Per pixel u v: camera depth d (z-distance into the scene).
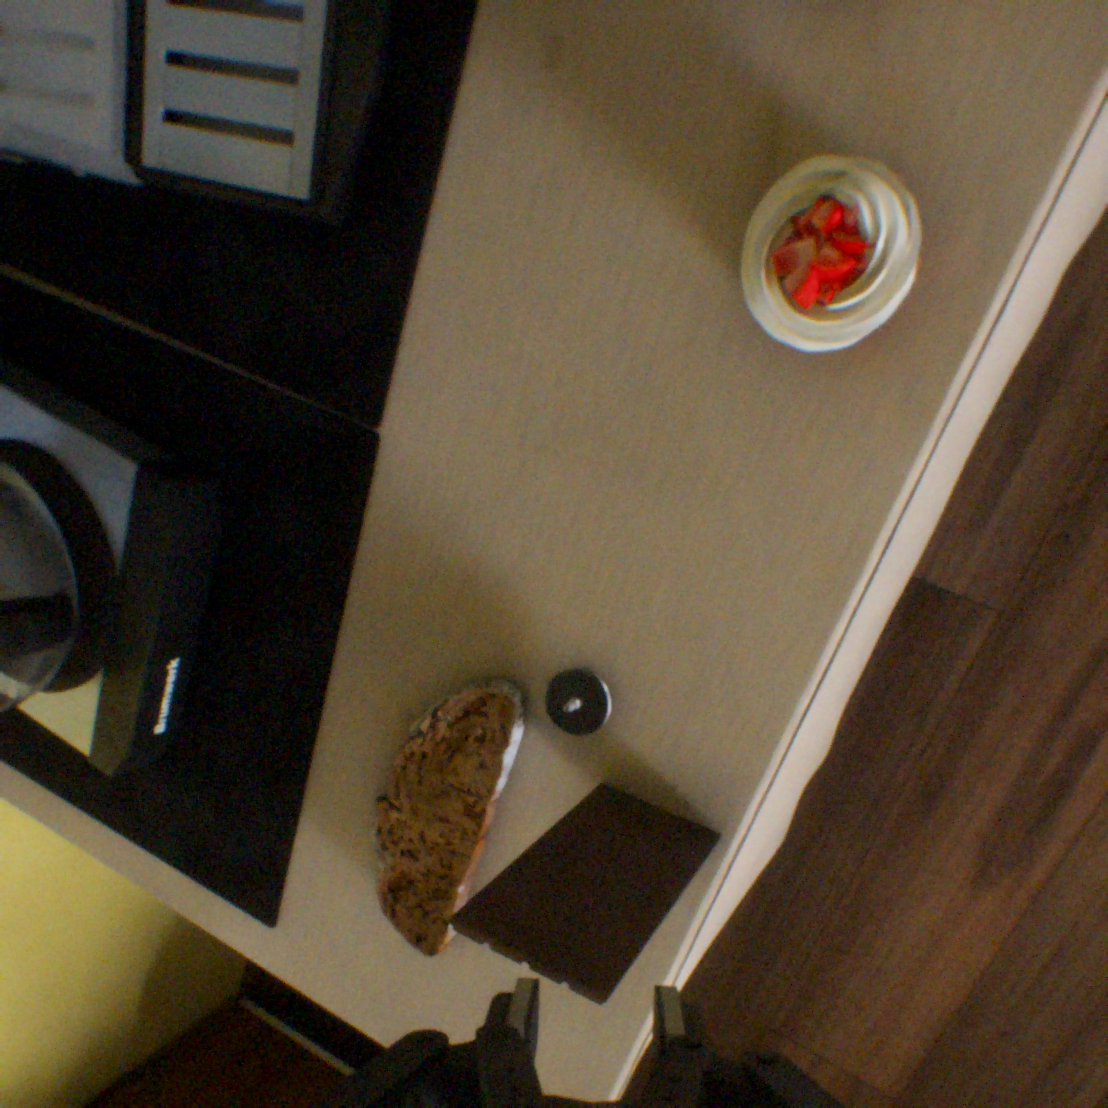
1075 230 0.626
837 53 0.372
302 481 0.535
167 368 0.552
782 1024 1.361
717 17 0.386
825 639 0.441
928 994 1.254
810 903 1.287
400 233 0.467
